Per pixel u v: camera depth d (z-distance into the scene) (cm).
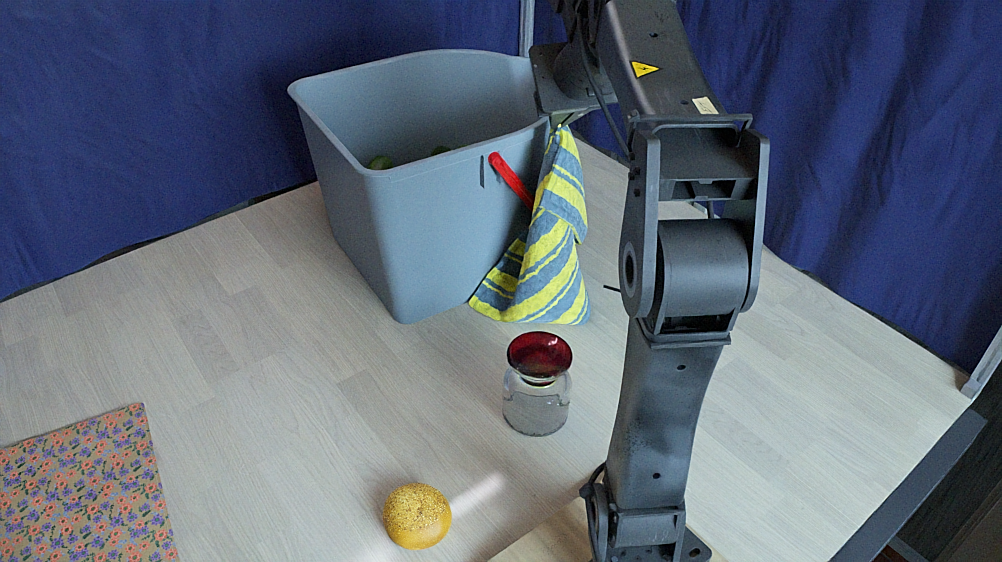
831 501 79.0
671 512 59.3
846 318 102.6
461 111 114.5
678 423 55.2
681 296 45.4
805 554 73.9
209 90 108.5
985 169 83.1
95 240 108.9
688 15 109.2
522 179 95.4
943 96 83.0
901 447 84.7
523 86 108.3
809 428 87.1
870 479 81.2
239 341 97.2
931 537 162.0
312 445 84.2
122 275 107.5
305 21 111.3
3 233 98.7
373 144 111.9
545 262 92.8
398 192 84.8
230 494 78.7
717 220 47.1
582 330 100.0
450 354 96.1
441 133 116.6
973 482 173.8
